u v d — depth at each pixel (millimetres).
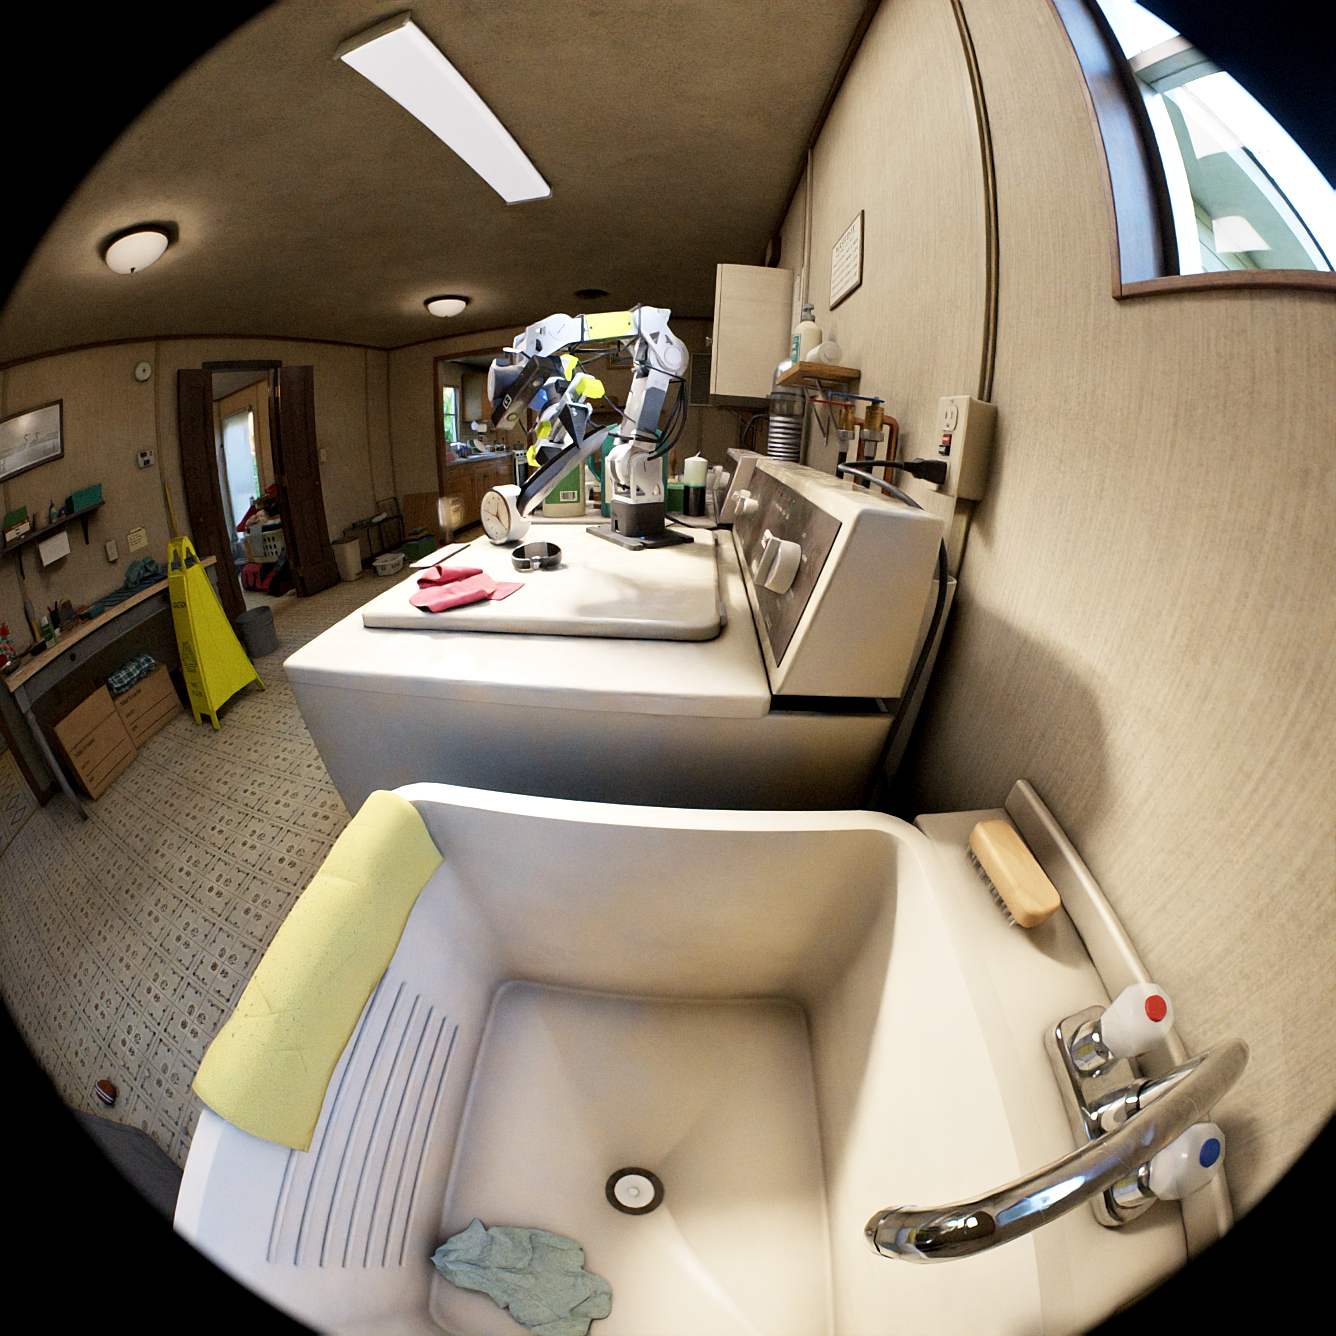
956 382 448
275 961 161
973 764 431
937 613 345
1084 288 208
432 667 391
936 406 505
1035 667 343
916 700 525
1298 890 67
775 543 419
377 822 287
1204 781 156
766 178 1150
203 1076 68
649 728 398
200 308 978
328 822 1168
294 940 181
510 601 495
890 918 324
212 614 1399
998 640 403
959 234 357
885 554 322
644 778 426
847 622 349
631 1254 167
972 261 351
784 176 1119
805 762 416
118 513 1069
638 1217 209
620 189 1260
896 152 427
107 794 813
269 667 1987
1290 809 88
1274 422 88
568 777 428
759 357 1533
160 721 1304
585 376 519
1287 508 94
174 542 1164
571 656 426
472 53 327
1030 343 300
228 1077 79
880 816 349
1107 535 251
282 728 1542
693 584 571
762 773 422
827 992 401
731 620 524
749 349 1519
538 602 495
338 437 3102
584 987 454
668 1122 316
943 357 467
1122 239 145
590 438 559
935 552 320
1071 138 125
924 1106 189
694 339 3589
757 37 386
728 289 1402
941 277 427
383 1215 105
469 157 788
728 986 445
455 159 823
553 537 783
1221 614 152
